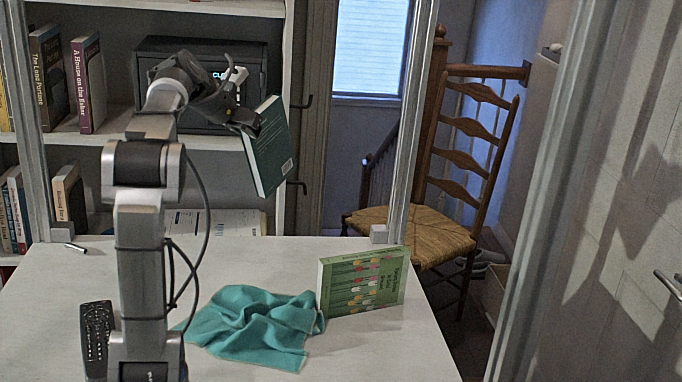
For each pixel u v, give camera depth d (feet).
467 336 8.382
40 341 3.384
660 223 4.589
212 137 4.783
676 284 4.375
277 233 5.055
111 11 5.043
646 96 4.858
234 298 3.780
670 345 4.419
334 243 4.672
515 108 7.358
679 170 4.404
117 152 2.339
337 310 3.791
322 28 5.345
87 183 5.681
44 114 4.505
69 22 5.043
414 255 7.436
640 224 4.843
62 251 4.243
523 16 14.175
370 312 3.895
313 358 3.448
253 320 3.458
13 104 3.870
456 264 10.137
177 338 2.562
